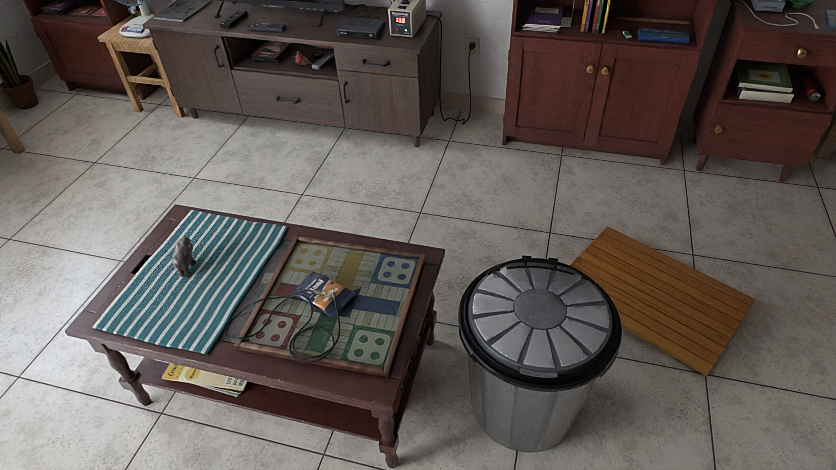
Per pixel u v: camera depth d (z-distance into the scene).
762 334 2.016
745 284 2.183
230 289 1.657
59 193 2.722
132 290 1.665
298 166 2.818
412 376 1.782
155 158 2.905
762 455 1.703
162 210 2.608
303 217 2.542
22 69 3.381
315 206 2.594
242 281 1.677
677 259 2.288
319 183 2.715
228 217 1.884
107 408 1.885
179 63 2.875
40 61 3.488
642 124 2.608
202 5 2.875
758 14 2.247
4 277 2.332
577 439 1.757
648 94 2.504
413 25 2.519
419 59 2.541
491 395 1.568
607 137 2.690
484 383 1.558
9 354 2.054
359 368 1.431
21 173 2.848
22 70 3.382
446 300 2.172
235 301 1.622
